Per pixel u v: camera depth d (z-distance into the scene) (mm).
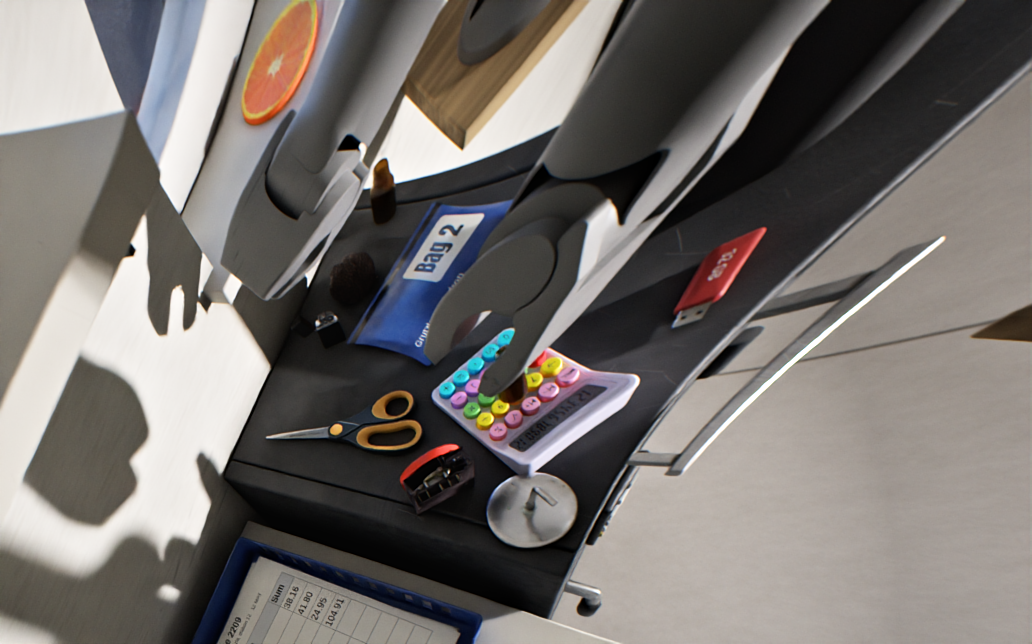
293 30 616
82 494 601
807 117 540
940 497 1101
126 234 203
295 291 758
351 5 432
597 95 331
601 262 377
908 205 1219
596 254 353
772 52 326
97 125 197
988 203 1191
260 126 626
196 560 824
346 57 435
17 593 584
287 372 765
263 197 491
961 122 534
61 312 196
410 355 668
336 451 703
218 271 615
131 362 584
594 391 549
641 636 1171
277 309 742
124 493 651
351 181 473
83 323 205
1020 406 1111
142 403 619
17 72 409
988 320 1147
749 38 316
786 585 1116
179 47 629
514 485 575
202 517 793
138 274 546
